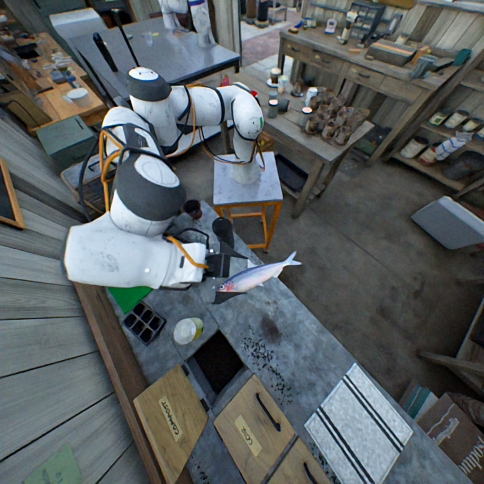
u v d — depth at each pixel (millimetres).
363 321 1373
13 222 569
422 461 467
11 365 347
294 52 1999
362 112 1160
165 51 1776
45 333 439
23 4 2531
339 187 2014
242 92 573
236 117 566
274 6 4363
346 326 1359
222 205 859
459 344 1292
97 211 997
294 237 1725
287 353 584
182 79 1527
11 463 271
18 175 797
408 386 1160
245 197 853
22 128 1206
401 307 1415
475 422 982
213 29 3243
